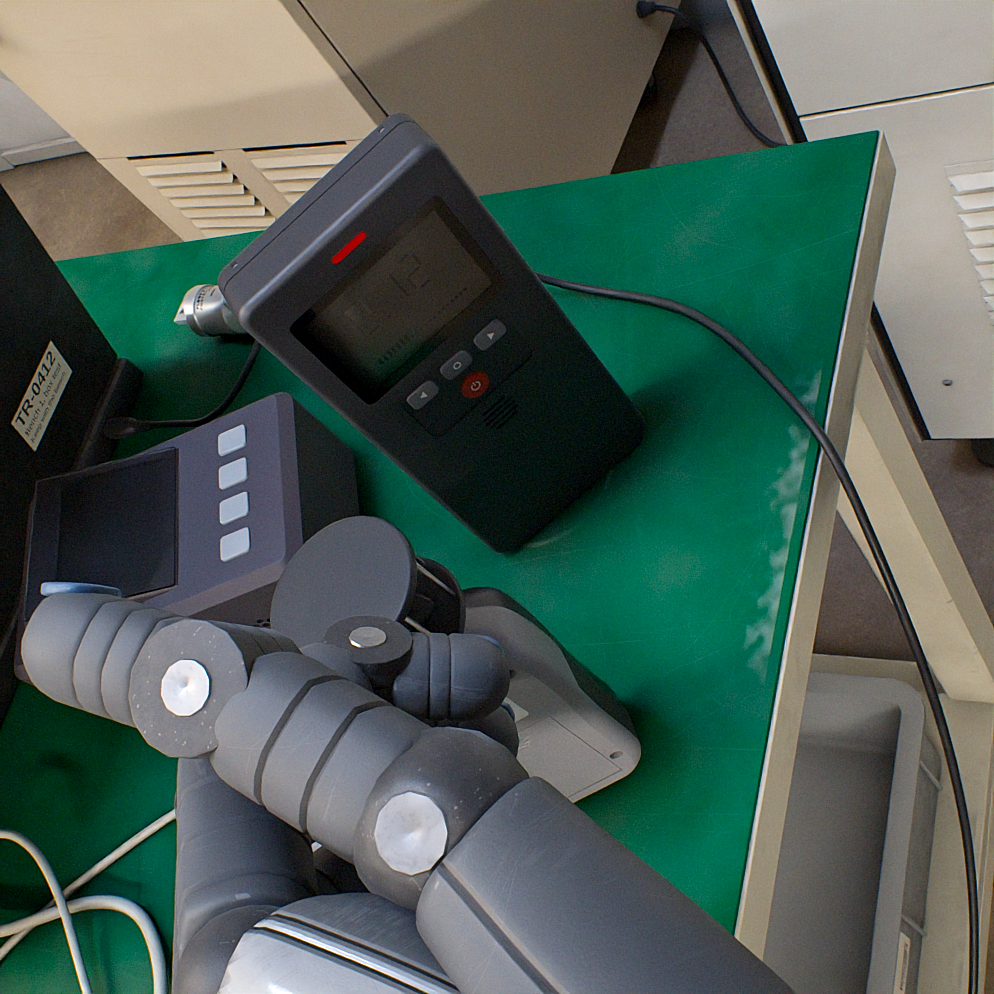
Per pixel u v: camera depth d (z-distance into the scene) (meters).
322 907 0.189
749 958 0.179
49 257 0.604
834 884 0.909
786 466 0.462
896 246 0.926
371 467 0.575
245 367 0.614
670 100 1.720
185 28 1.195
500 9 1.356
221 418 0.543
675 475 0.486
